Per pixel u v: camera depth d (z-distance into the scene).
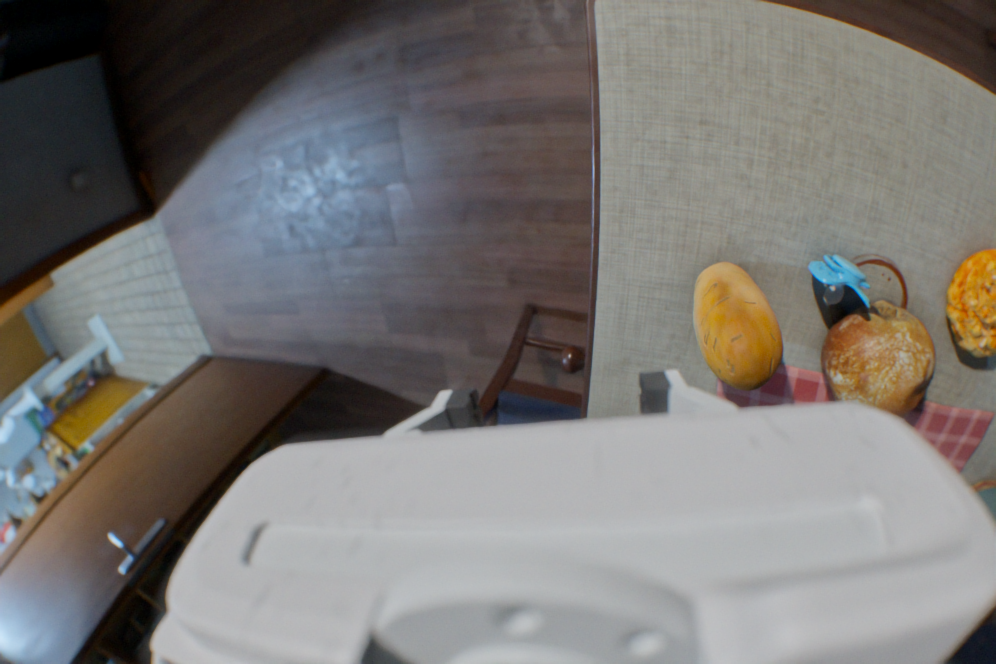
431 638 0.060
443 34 0.673
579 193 0.861
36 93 0.601
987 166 0.087
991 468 0.204
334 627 0.064
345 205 1.098
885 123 0.124
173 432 1.432
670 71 0.175
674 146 0.210
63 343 3.141
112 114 0.969
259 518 0.097
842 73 0.120
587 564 0.051
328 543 0.088
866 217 0.174
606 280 0.297
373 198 1.054
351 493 0.098
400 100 0.825
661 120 0.201
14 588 0.845
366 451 0.114
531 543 0.076
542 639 0.054
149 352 2.254
